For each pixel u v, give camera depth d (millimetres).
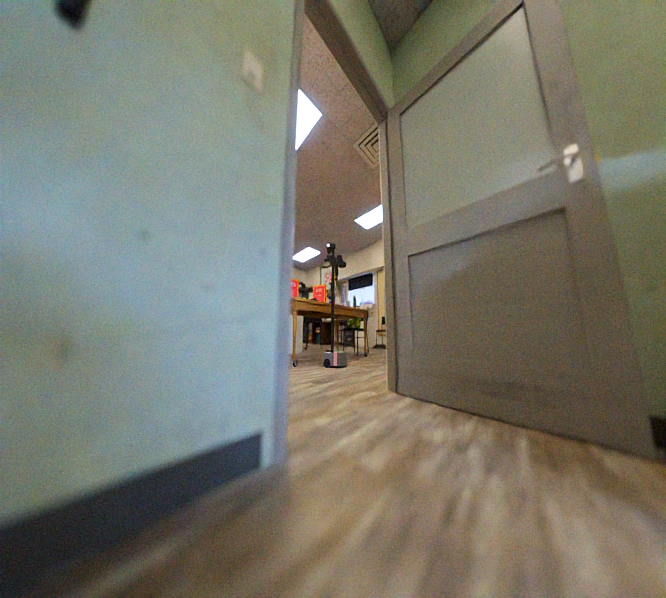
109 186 384
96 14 386
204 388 479
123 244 393
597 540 352
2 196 293
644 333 680
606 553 330
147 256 420
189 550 339
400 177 1415
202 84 534
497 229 950
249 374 566
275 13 760
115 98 399
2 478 273
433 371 1115
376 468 570
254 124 648
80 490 324
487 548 346
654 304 669
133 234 406
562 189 778
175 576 300
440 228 1160
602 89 804
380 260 5530
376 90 1436
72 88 355
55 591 274
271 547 349
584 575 300
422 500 455
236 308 556
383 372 2034
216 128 554
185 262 473
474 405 946
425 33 1525
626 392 619
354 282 6558
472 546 350
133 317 395
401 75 1679
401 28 1649
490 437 733
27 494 287
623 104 758
